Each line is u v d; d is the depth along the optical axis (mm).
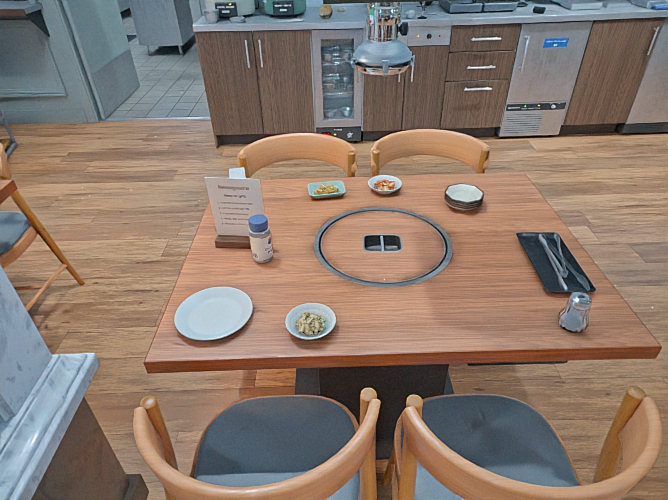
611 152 3527
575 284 1171
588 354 1021
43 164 3534
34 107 4155
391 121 3630
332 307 1127
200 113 4395
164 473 756
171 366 1011
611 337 1035
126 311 2208
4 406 938
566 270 1217
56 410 1019
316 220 1449
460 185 1522
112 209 2979
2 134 4025
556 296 1145
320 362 1017
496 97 3542
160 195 3119
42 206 3024
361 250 1317
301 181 1662
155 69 5657
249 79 3417
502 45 3326
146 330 2104
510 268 1237
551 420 1701
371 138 3793
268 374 1889
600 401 1764
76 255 2581
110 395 1824
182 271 1252
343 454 776
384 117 3610
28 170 3454
